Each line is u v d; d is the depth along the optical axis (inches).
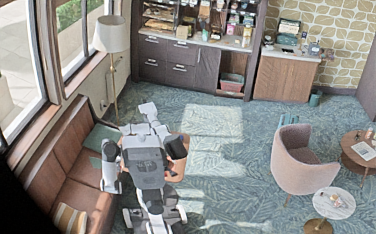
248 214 87.66
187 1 153.90
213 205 88.19
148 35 150.70
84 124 79.10
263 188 103.64
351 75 199.15
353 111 180.39
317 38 186.94
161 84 162.24
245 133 139.27
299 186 90.29
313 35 186.35
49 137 58.68
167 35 153.05
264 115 159.23
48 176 48.58
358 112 179.95
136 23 146.48
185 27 156.06
